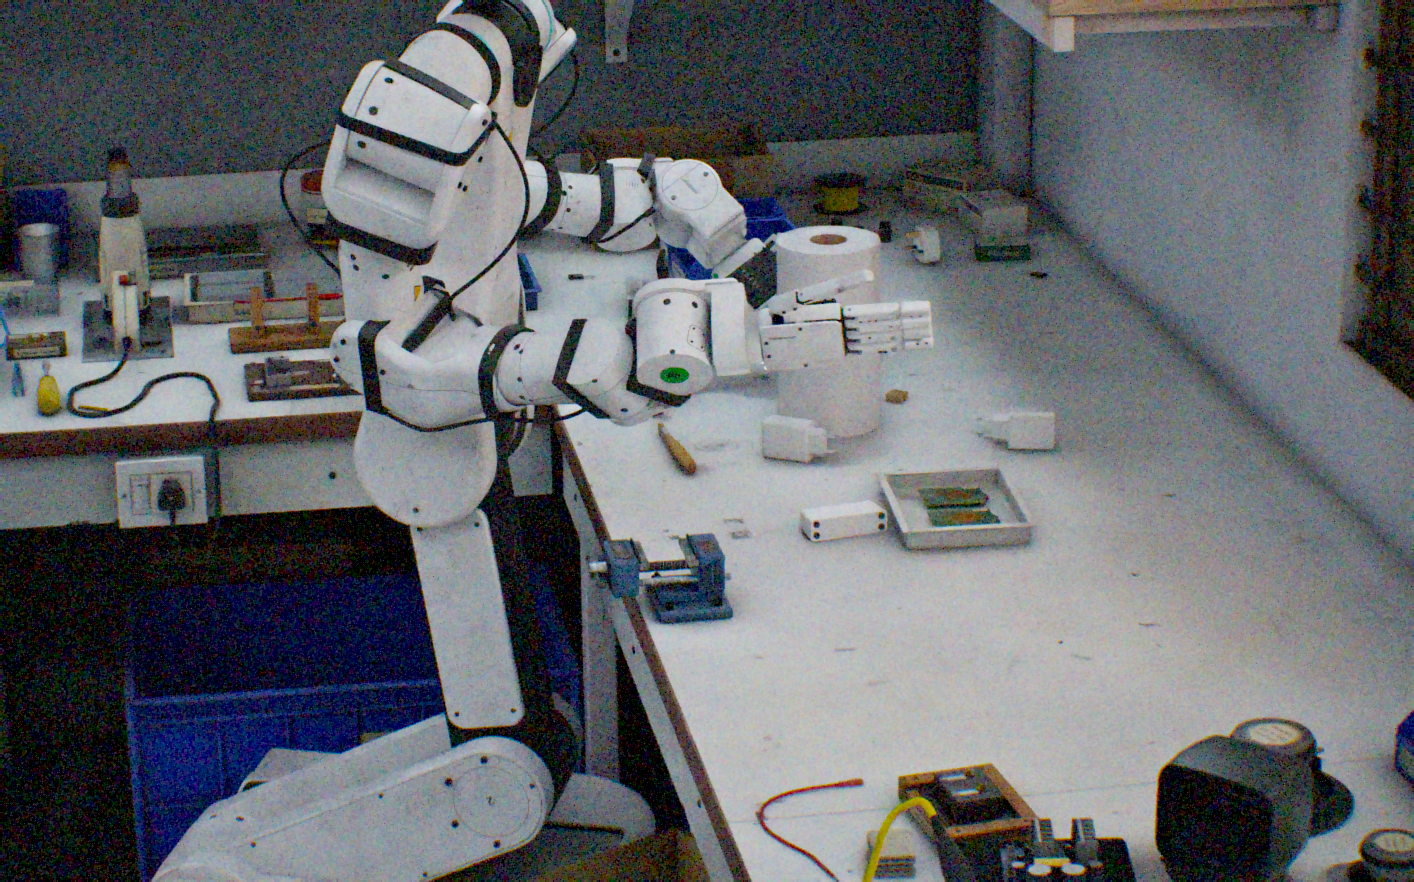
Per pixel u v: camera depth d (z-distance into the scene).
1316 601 3.318
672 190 4.028
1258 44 3.802
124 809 4.772
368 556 4.995
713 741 3.034
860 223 4.747
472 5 3.467
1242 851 2.681
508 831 3.669
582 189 4.015
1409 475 3.395
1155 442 3.804
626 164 4.059
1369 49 3.489
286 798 3.902
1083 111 4.566
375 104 3.274
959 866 2.438
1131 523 3.551
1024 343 4.181
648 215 4.023
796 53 4.866
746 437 3.857
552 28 3.613
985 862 2.725
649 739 4.668
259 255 4.551
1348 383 3.567
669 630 3.296
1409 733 2.916
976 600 3.351
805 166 4.913
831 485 3.693
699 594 3.334
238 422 3.959
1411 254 3.493
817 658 3.217
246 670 4.558
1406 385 3.432
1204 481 3.672
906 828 2.846
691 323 3.246
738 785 2.941
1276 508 3.582
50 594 4.939
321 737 4.196
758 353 3.242
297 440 3.976
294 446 3.990
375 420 3.545
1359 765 2.934
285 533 4.658
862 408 3.849
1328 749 2.971
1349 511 3.566
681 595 3.332
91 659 4.979
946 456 3.777
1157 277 4.264
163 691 4.550
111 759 4.942
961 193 4.726
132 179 4.771
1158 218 4.244
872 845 2.770
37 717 4.993
